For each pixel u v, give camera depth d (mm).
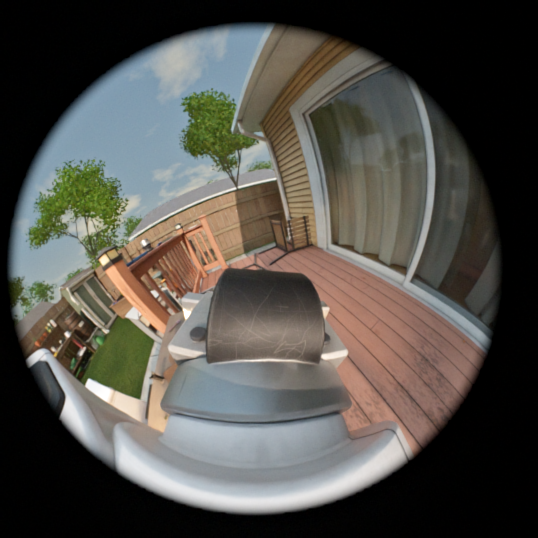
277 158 1702
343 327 742
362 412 256
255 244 3630
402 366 316
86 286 1743
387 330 549
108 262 379
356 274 1120
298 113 778
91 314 1673
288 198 2083
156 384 262
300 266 1591
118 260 437
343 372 495
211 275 2151
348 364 520
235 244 3444
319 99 486
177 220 2670
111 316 2357
